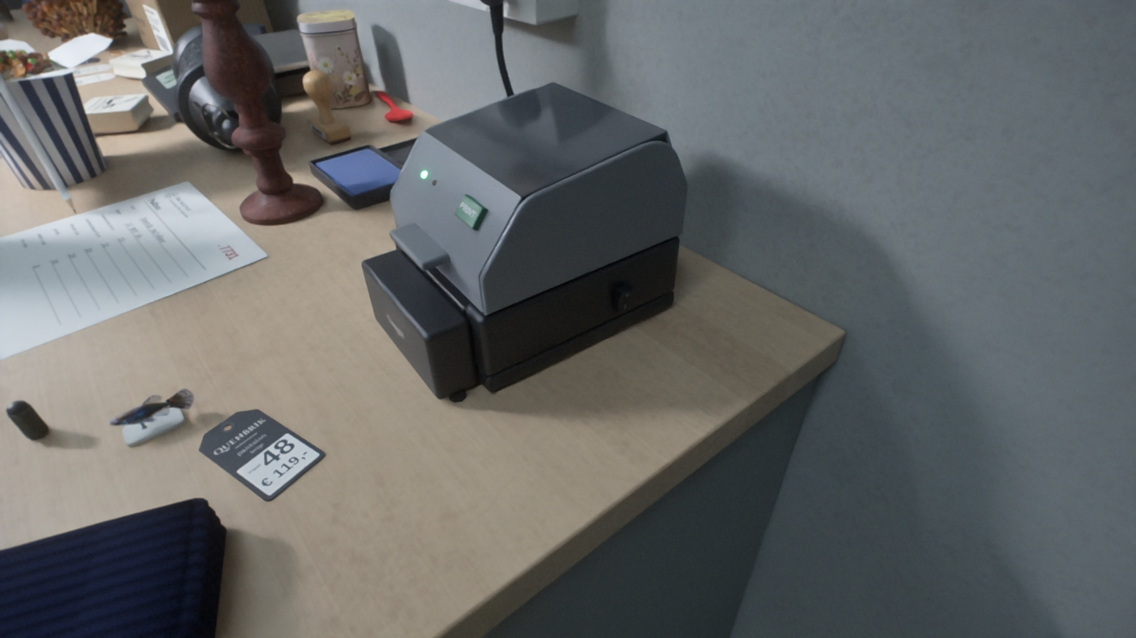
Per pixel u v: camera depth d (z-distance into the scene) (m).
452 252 0.356
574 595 0.375
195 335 0.443
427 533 0.313
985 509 0.411
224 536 0.309
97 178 0.658
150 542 0.280
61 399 0.394
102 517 0.324
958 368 0.386
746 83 0.420
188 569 0.271
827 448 0.500
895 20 0.333
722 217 0.486
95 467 0.350
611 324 0.424
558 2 0.499
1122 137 0.280
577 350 0.417
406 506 0.326
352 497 0.331
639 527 0.389
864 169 0.380
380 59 0.852
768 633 0.682
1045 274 0.327
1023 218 0.324
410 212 0.394
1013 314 0.347
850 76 0.364
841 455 0.491
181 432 0.370
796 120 0.402
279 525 0.318
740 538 0.560
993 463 0.393
